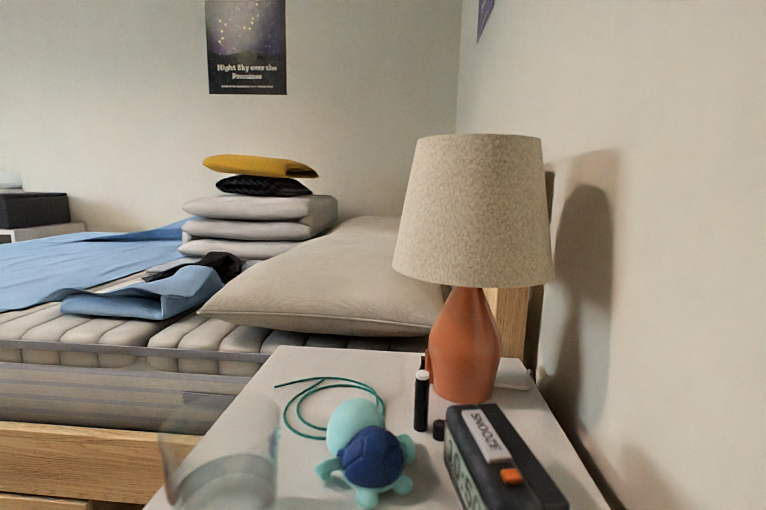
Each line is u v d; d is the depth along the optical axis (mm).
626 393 352
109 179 2129
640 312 335
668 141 305
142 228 2163
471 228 373
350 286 684
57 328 747
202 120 2025
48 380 728
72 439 708
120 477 714
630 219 355
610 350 382
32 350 726
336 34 1891
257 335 730
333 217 1751
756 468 219
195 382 700
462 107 1676
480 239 372
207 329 753
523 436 400
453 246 379
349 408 350
